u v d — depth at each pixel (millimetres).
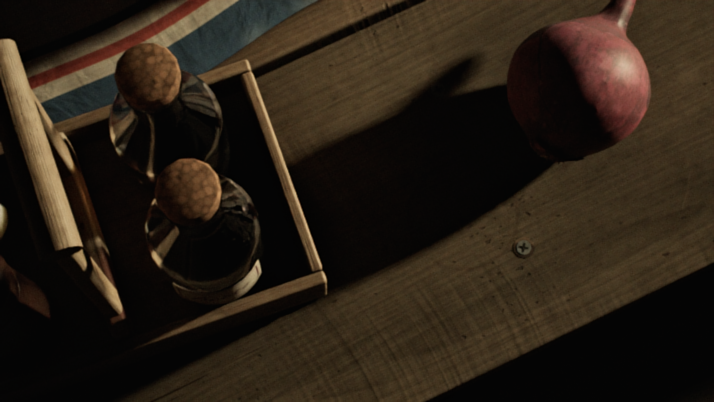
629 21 967
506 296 935
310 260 895
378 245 940
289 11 965
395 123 954
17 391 882
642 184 948
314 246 898
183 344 922
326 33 965
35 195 704
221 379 924
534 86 896
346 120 954
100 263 885
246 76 914
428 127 954
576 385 1236
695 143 953
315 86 958
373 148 951
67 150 877
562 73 888
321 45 977
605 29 907
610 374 1238
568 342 1242
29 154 708
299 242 898
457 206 945
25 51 959
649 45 964
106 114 909
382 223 942
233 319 902
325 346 928
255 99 912
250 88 913
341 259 938
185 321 888
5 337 833
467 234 941
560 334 932
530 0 969
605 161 950
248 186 937
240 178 938
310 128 953
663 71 961
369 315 932
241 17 964
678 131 954
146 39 961
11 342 846
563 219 943
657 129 954
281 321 931
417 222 943
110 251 929
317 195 945
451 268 937
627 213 944
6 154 712
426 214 943
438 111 955
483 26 966
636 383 1237
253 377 924
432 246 940
